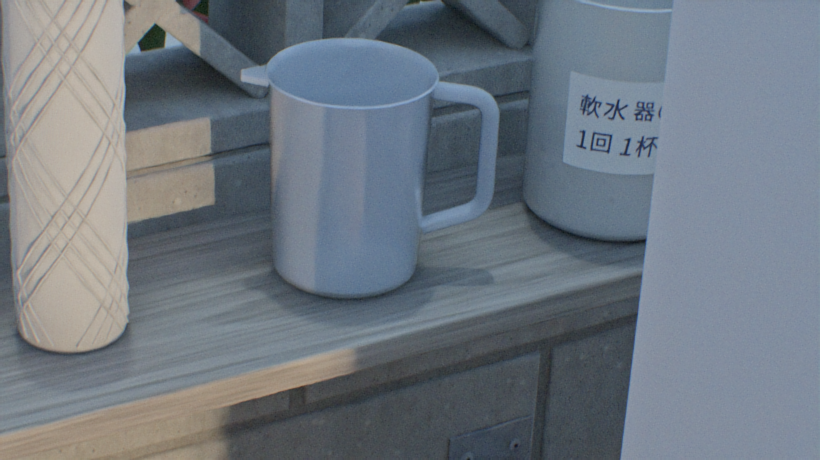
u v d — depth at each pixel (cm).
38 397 106.6
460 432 144.1
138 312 114.8
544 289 119.2
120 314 111.4
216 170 123.9
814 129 73.6
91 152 105.2
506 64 132.2
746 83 76.7
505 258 122.3
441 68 130.4
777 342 78.1
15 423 104.3
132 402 106.7
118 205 108.3
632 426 88.7
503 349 142.8
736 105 77.5
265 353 111.6
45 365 109.4
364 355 113.4
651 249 84.8
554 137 122.8
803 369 76.9
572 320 144.9
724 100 78.2
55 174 105.2
